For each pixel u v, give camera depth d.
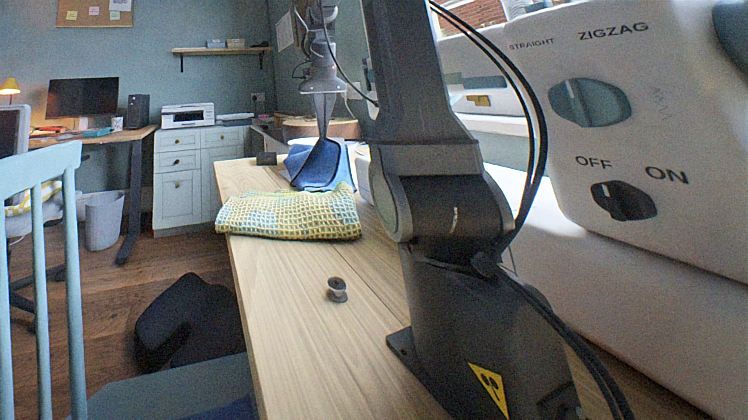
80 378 0.396
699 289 0.155
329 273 0.296
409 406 0.169
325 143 0.568
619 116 0.185
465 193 0.190
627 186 0.185
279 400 0.176
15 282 1.185
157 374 0.451
